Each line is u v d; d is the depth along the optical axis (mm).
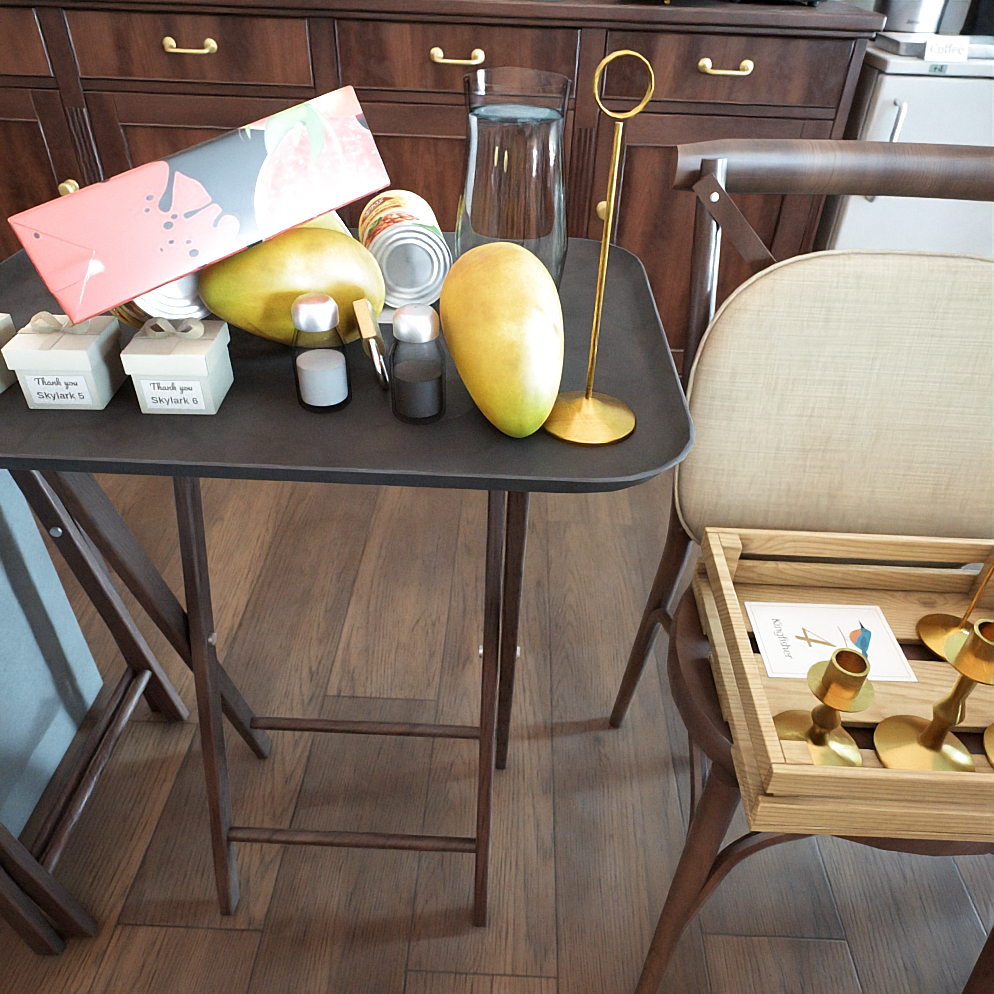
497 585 844
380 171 550
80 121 1695
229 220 510
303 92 1653
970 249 1786
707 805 740
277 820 1130
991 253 1790
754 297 780
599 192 1753
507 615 780
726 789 718
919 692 762
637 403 583
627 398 589
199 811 1137
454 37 1580
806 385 808
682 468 864
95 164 1751
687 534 932
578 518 1712
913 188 787
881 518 864
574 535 1665
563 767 1214
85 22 1585
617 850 1109
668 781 1200
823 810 629
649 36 1568
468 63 1577
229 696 1022
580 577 1561
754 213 1776
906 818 632
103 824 1117
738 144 756
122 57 1621
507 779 1194
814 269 765
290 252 540
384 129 1688
